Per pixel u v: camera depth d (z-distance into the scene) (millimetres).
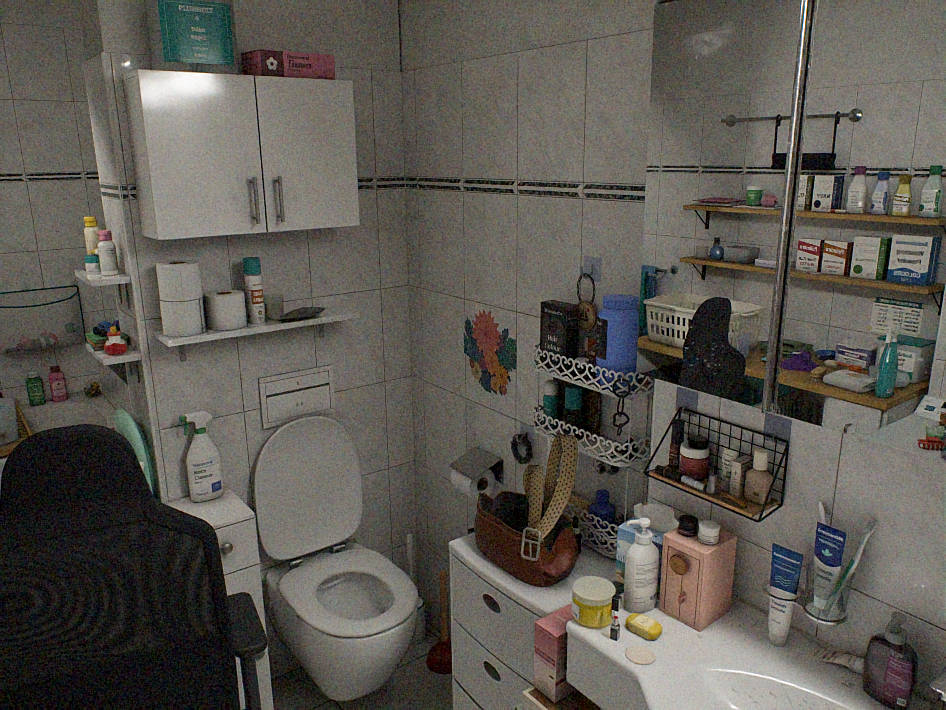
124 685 1485
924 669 1265
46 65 3469
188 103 1863
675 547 1454
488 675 1838
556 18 1822
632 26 1644
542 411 2105
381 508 2698
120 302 2171
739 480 1428
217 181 1945
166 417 2160
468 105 2141
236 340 2240
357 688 2237
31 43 3416
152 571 1412
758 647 1401
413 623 2220
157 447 2162
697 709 1299
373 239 2450
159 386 2130
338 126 2116
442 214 2337
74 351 3793
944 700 1159
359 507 2563
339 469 2494
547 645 1524
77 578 1351
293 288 2315
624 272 1773
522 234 2046
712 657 1374
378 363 2562
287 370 2361
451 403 2479
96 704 1469
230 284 2193
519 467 2236
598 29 1722
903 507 1248
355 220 2210
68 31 3493
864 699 1266
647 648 1395
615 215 1765
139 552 1390
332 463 2474
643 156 1670
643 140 1662
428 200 2387
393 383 2617
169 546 1412
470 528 2333
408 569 2836
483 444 2369
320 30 2206
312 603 2229
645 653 1381
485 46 2051
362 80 2311
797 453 1389
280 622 2375
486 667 1859
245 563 2152
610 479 1930
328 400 2456
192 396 2193
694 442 1500
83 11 1985
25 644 1355
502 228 2111
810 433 1361
